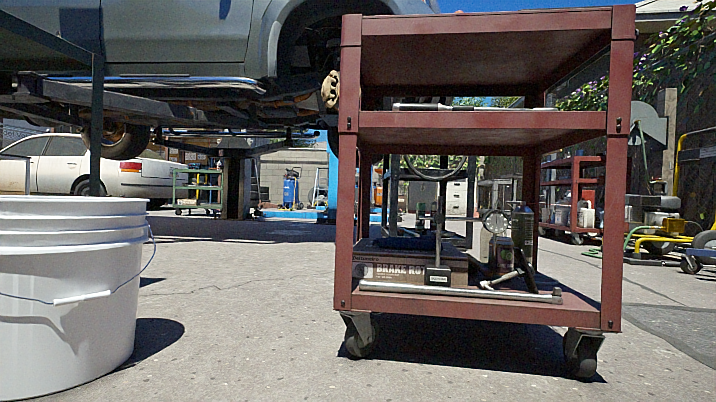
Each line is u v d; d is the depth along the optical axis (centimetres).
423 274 86.8
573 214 320.7
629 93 68.6
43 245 61.1
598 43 80.1
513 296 74.6
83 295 64.5
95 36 237.6
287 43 246.9
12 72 184.1
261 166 1070.9
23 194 626.7
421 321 106.2
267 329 95.8
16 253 58.9
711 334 105.7
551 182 367.0
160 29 232.0
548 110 73.8
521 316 71.6
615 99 68.8
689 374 79.6
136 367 73.4
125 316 73.7
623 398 68.4
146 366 73.9
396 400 64.3
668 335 102.9
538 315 71.2
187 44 230.7
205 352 81.0
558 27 70.6
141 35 233.5
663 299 143.5
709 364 85.0
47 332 62.2
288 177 910.3
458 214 922.9
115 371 71.6
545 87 107.9
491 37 81.6
